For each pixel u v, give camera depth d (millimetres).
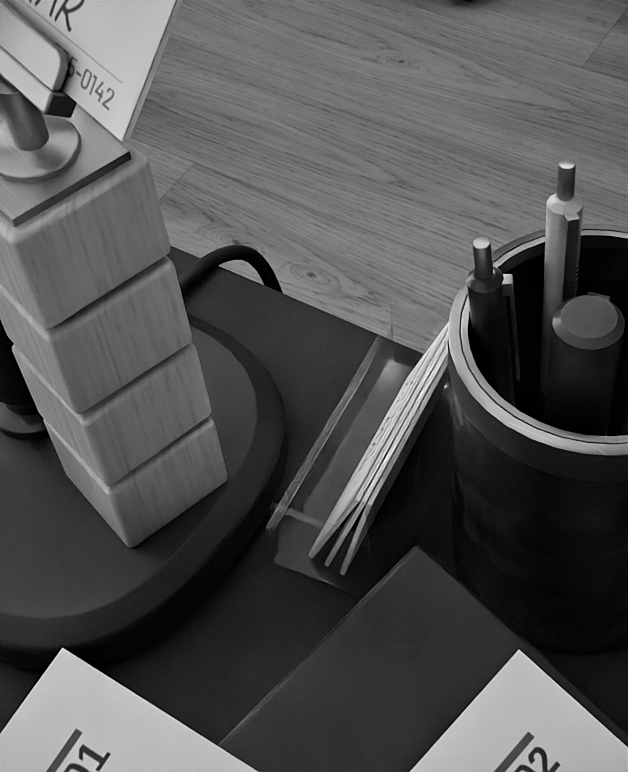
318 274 1521
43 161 314
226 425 449
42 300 323
